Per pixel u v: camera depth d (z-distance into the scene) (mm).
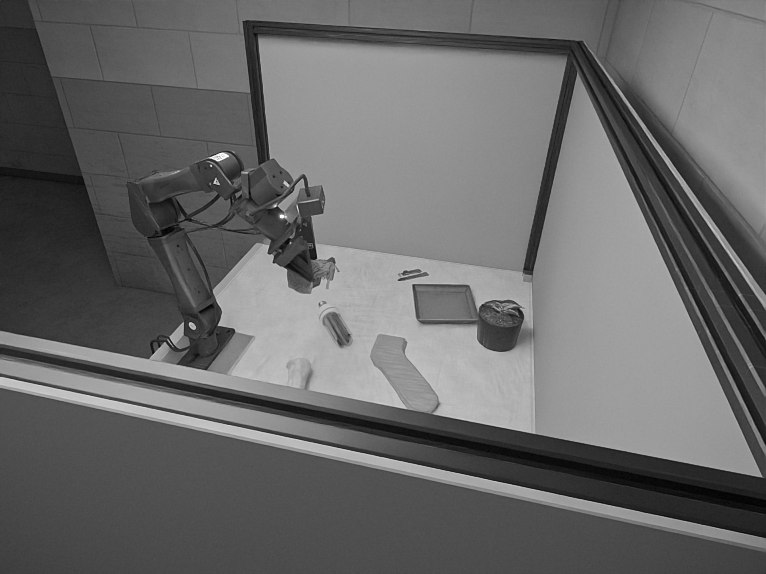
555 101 1392
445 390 1227
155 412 233
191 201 2483
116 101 2280
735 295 334
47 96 3715
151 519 281
